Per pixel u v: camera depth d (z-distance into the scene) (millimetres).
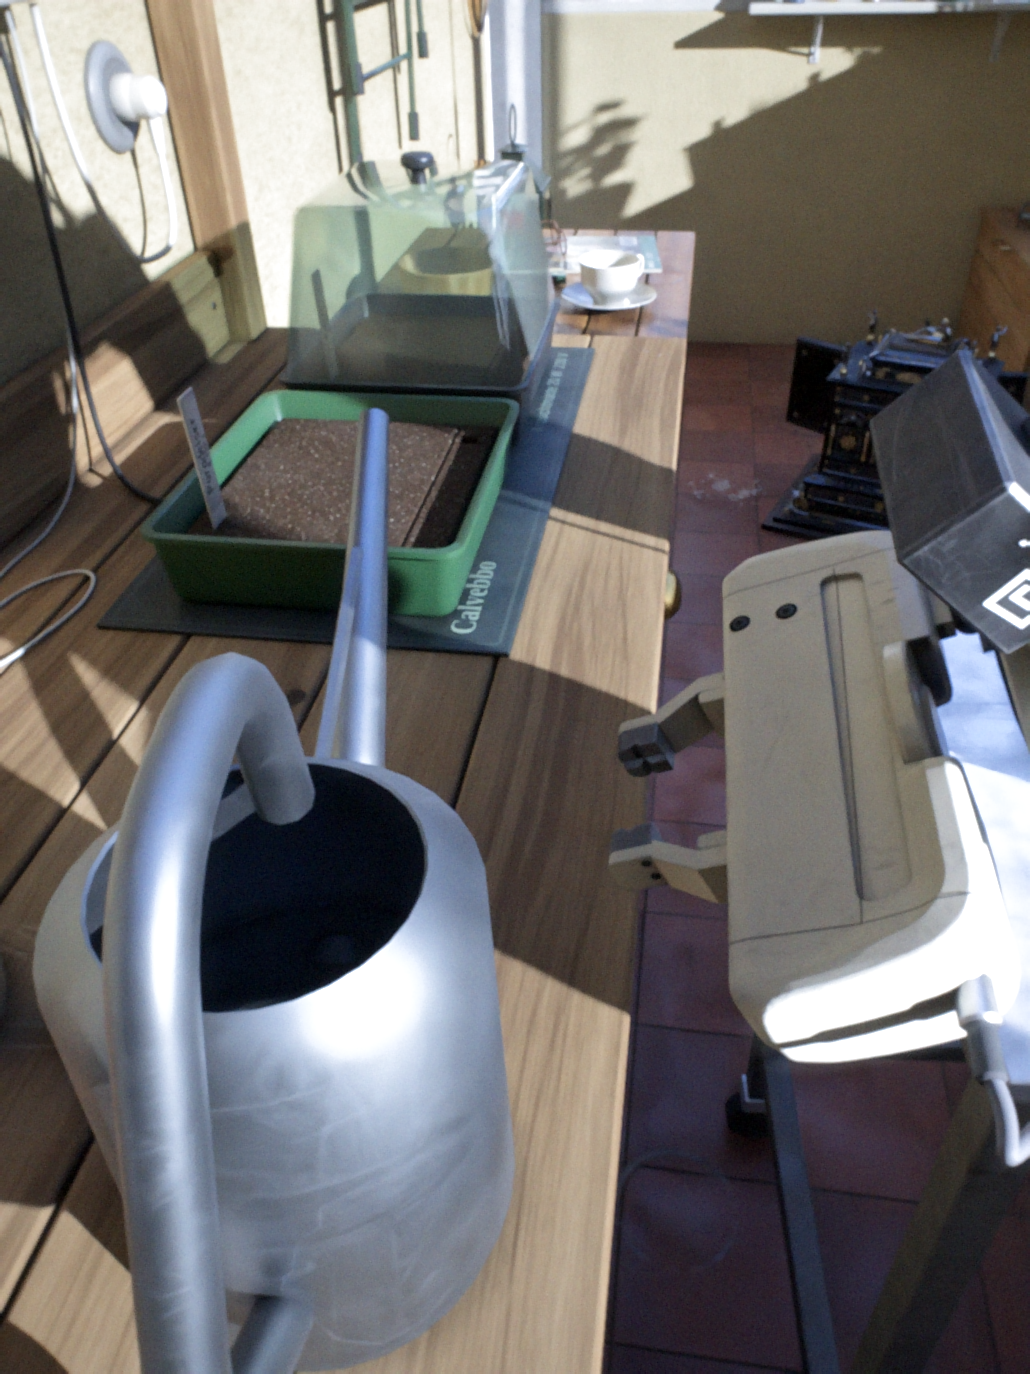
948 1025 289
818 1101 1332
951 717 711
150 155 963
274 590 667
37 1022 437
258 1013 246
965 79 3017
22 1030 434
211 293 1055
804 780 332
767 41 3034
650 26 3055
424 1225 302
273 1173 259
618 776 550
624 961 455
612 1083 409
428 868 280
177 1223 206
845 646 367
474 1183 318
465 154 2236
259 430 811
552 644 649
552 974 451
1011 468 245
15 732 591
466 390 832
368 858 360
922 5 2839
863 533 400
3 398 748
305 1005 248
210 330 1059
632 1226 1213
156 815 206
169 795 209
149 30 946
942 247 3291
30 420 778
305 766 300
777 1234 1202
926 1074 1359
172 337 982
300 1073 244
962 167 3151
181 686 235
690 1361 1100
